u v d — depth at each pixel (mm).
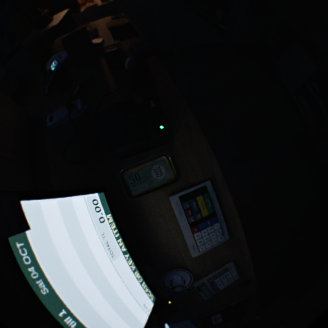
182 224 400
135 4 956
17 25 938
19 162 1151
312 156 1371
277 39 1511
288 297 549
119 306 144
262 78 1728
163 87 570
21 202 121
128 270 244
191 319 288
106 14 1069
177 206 417
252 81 1700
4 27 1538
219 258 386
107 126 397
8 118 1077
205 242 379
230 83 1676
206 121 1525
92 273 161
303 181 1284
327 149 1077
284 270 930
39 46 1508
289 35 1160
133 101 419
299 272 836
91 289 133
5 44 1983
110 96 564
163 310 287
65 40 481
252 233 1174
